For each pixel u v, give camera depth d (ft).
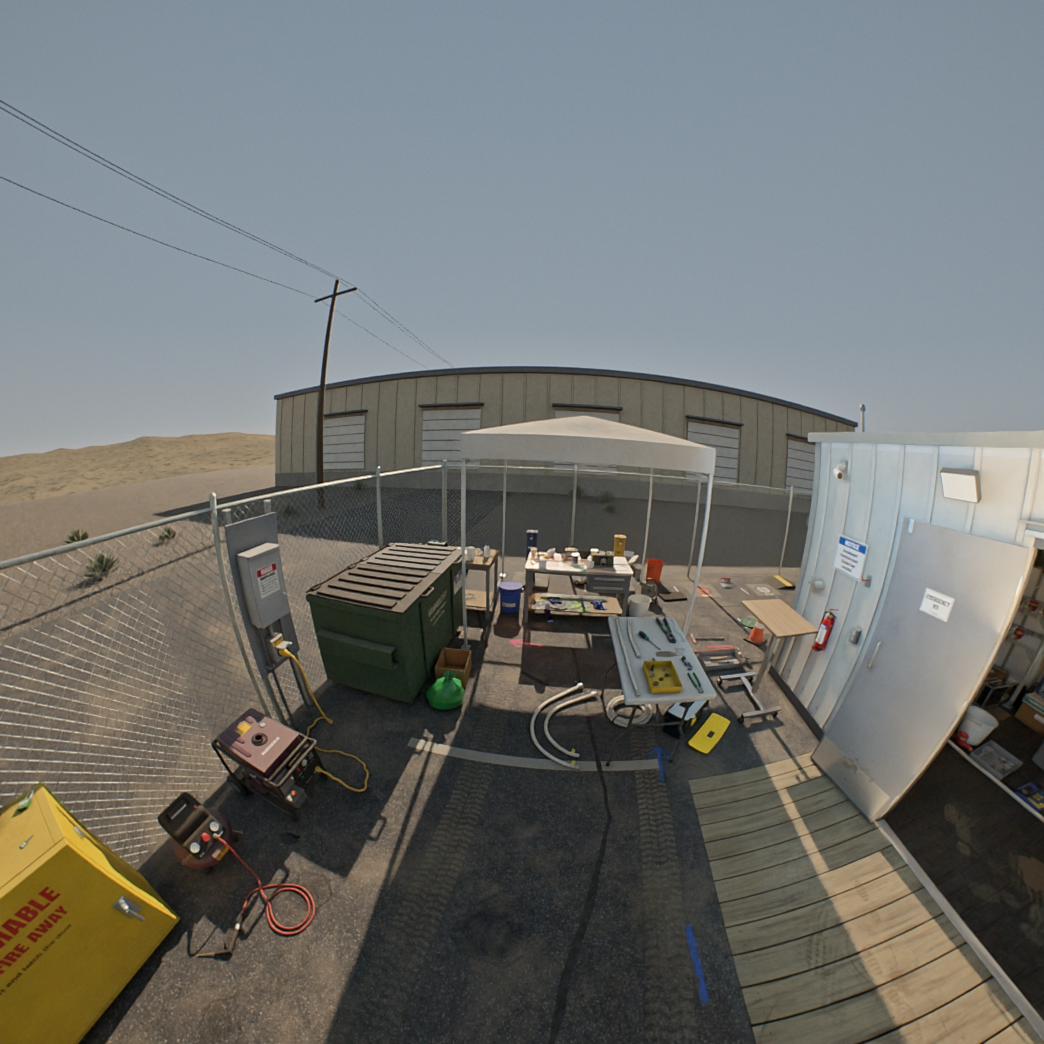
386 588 8.948
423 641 9.237
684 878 3.019
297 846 3.307
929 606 2.708
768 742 5.906
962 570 2.099
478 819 4.974
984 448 1.753
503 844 4.355
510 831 4.691
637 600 14.818
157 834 2.027
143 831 1.904
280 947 1.387
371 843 3.932
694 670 6.245
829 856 2.188
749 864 2.824
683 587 17.689
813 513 7.675
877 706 3.377
